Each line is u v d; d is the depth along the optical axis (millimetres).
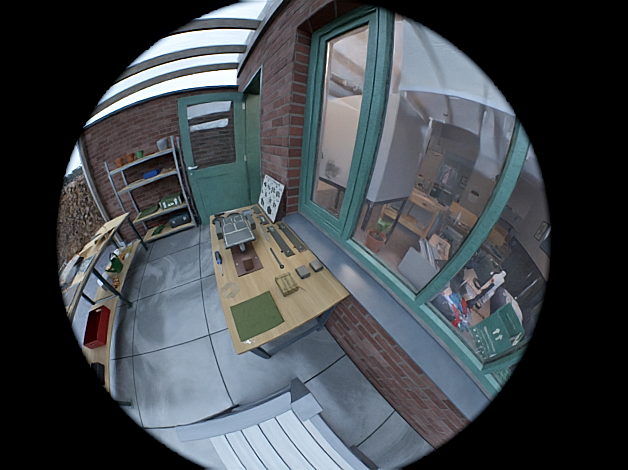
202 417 392
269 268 767
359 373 808
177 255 1603
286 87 582
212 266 1555
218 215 1153
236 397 600
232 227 874
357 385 730
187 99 938
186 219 2021
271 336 489
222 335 973
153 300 1023
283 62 488
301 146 856
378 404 576
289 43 365
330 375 809
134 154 1065
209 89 1199
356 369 837
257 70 762
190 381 588
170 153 1487
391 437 317
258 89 1236
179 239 1868
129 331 651
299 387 353
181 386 525
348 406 599
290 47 380
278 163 992
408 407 406
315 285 704
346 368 850
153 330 788
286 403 313
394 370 518
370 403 595
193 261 1569
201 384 602
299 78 530
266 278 713
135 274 1185
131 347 550
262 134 1094
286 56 443
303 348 984
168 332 837
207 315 1084
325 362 895
